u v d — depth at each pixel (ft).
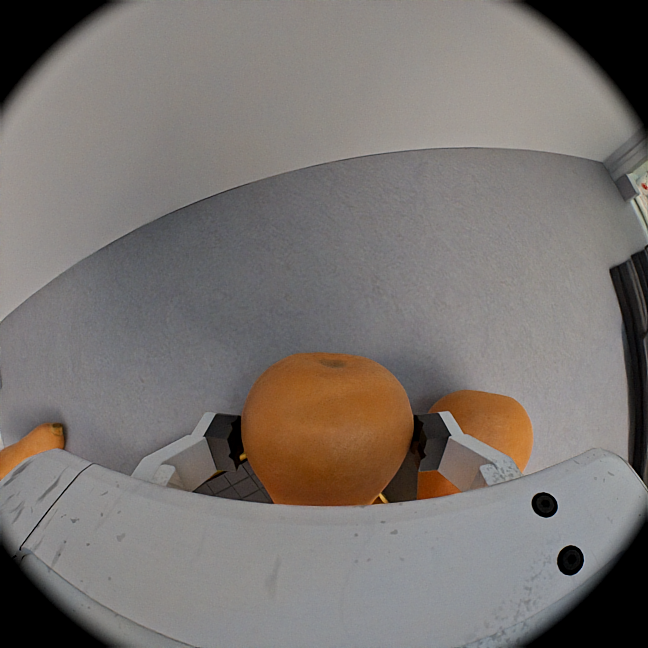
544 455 0.500
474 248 0.588
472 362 0.542
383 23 0.243
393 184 0.613
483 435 0.326
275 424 0.258
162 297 0.563
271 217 0.594
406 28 0.252
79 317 0.554
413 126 0.536
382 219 0.595
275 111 0.416
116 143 0.329
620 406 0.511
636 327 0.504
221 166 0.518
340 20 0.235
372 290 0.567
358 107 0.452
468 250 0.586
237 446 0.321
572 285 0.578
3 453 0.322
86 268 0.577
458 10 0.190
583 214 0.629
